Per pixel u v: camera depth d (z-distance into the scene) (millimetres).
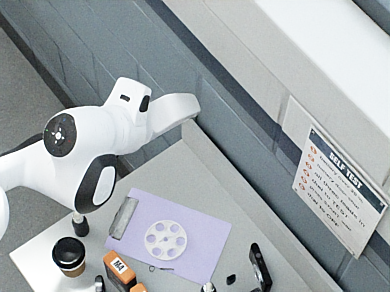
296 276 1656
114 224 1687
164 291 1633
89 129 1264
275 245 1674
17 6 2545
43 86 2861
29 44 2722
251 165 1612
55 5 2165
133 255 1664
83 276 1643
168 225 1694
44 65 2706
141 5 1617
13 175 1316
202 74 1553
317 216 1477
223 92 1515
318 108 1233
